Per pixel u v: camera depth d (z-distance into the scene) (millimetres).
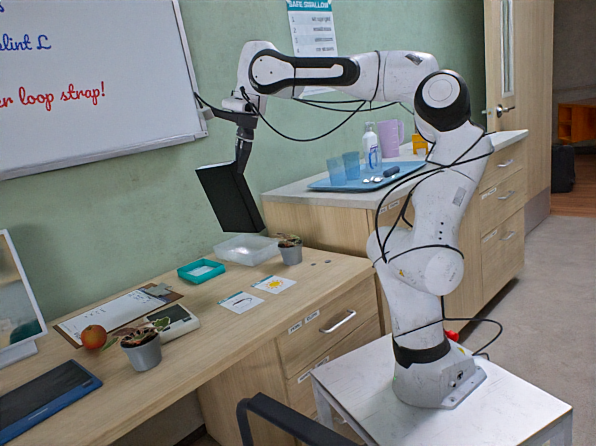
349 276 1221
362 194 1460
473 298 2012
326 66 890
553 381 1676
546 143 3205
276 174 1864
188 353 967
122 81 1361
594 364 1728
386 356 1103
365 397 969
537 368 1762
